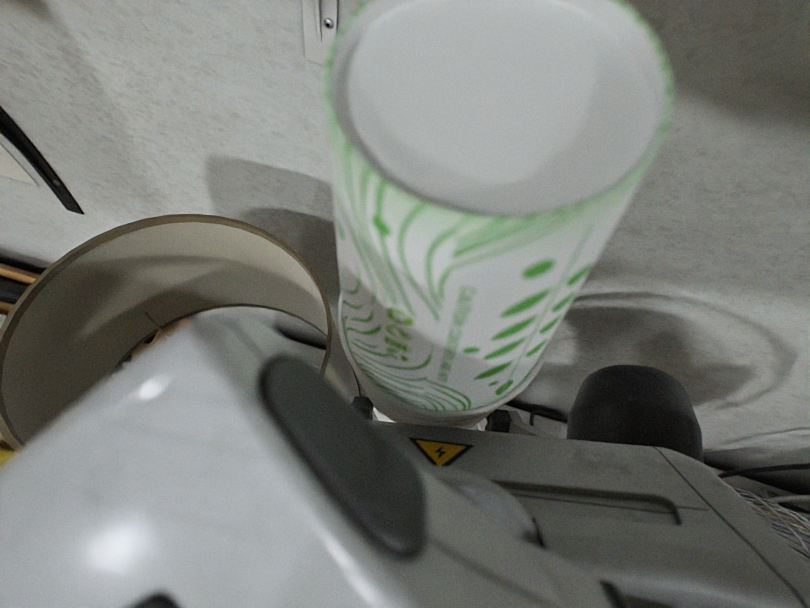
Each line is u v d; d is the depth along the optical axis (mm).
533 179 71
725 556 119
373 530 54
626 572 113
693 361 493
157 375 57
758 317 410
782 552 125
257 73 334
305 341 726
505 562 67
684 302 419
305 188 423
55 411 349
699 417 594
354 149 67
